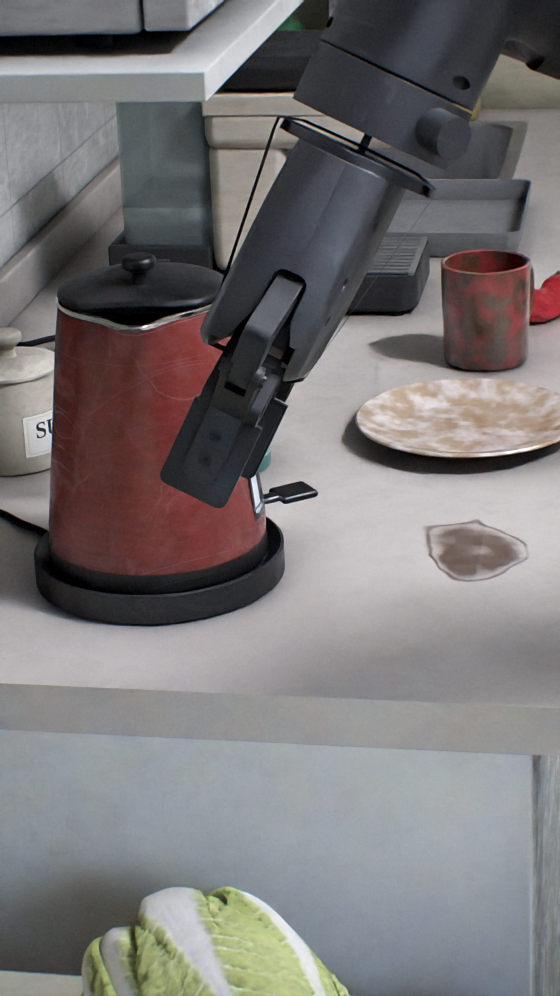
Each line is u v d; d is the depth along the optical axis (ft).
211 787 4.552
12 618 4.861
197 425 3.013
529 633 4.659
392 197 3.013
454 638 4.654
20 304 7.111
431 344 6.601
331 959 4.652
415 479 5.546
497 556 5.053
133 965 3.851
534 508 5.324
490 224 7.876
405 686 4.451
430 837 4.495
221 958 3.722
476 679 4.465
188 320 4.668
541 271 7.299
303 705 4.438
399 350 6.560
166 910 3.916
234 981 3.666
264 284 2.972
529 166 8.748
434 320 6.832
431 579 4.952
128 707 4.519
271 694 4.447
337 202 2.956
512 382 6.047
